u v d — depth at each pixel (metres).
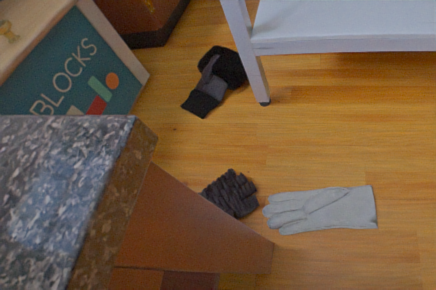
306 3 0.541
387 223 0.491
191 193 0.187
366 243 0.474
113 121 0.115
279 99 0.689
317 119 0.643
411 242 0.466
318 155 0.588
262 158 0.595
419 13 0.495
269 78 0.735
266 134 0.631
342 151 0.589
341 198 0.518
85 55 0.526
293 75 0.734
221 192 0.528
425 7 0.506
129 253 0.119
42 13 0.439
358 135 0.608
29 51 0.387
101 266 0.092
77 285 0.080
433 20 0.480
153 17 0.740
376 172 0.553
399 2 0.521
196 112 0.670
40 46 0.422
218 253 0.231
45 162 0.104
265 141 0.620
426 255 0.450
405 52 0.754
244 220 0.517
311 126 0.633
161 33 0.853
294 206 0.518
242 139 0.628
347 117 0.639
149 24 0.761
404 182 0.535
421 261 0.445
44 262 0.079
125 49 0.646
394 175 0.546
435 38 0.468
